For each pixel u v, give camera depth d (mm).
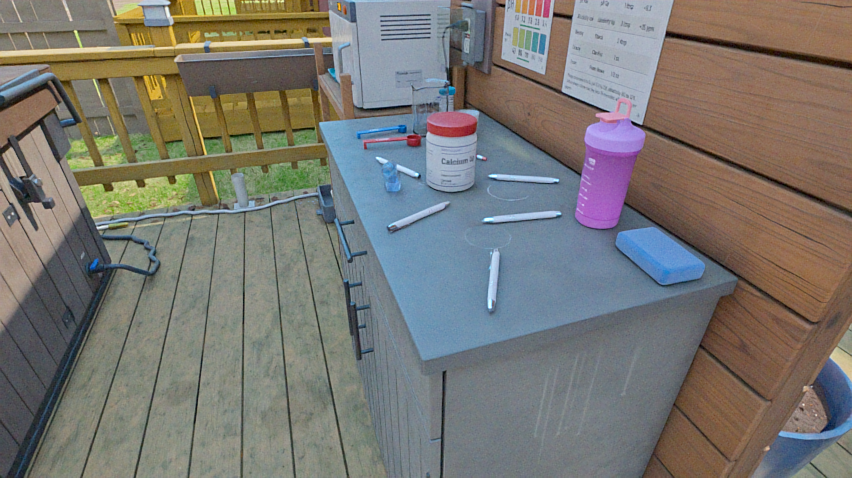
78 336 1746
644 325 630
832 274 524
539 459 723
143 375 1622
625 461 836
